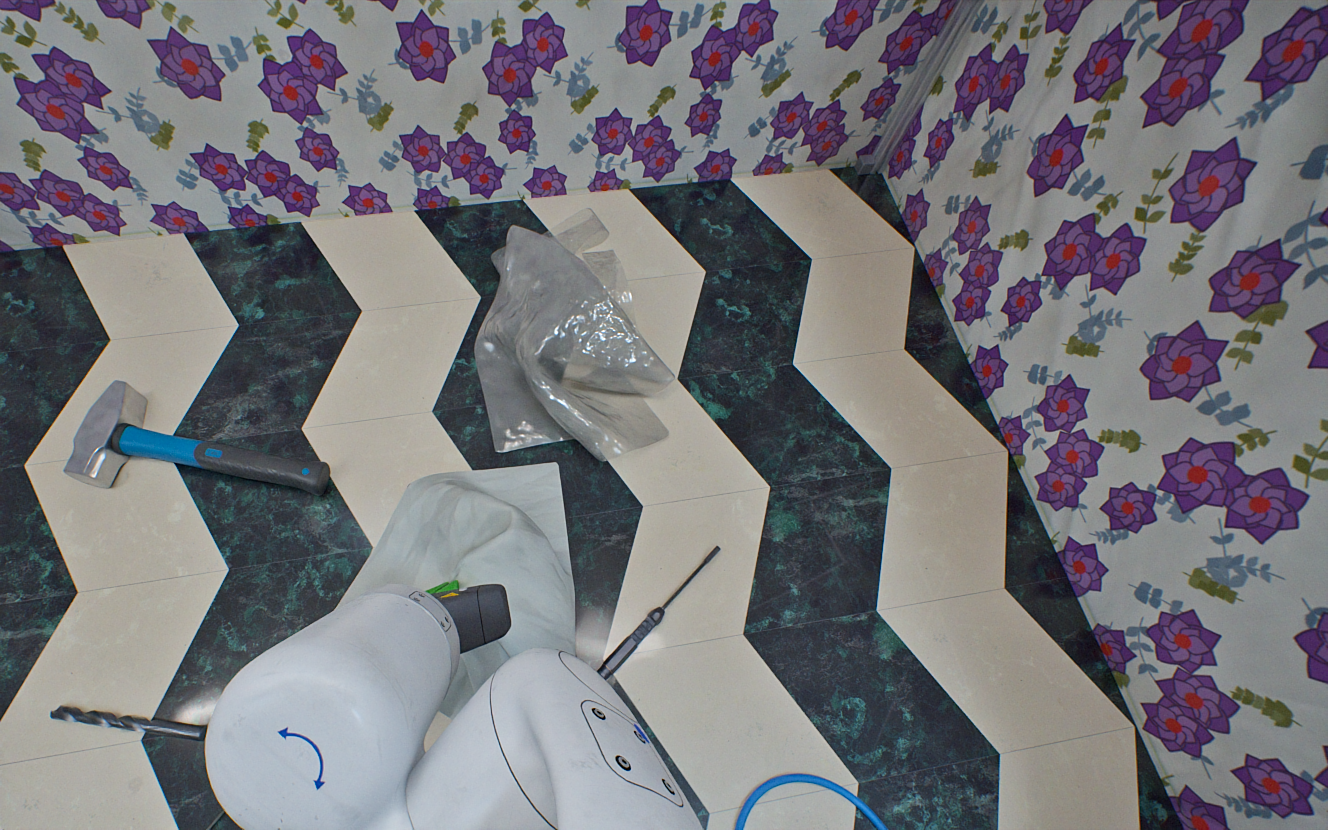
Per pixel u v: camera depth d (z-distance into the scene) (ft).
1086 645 1.956
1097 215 1.777
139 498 2.014
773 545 2.039
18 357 2.189
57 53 1.784
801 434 2.196
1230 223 1.465
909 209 2.545
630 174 2.529
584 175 2.494
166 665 1.828
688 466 2.132
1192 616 1.669
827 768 1.794
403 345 2.268
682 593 1.968
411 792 0.711
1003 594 2.007
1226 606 1.584
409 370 2.230
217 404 2.151
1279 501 1.444
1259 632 1.520
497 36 1.948
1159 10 1.551
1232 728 1.609
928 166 2.407
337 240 2.435
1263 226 1.404
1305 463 1.387
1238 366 1.488
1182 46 1.512
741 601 1.965
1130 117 1.653
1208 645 1.639
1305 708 1.449
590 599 1.949
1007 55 1.995
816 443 2.185
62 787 1.701
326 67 1.945
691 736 1.812
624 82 2.160
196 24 1.777
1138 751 1.844
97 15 1.716
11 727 1.751
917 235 2.519
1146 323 1.684
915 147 2.463
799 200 2.608
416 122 2.164
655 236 2.505
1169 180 1.581
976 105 2.143
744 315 2.377
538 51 2.012
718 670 1.884
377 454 2.104
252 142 2.128
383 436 2.130
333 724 0.634
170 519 1.992
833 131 2.506
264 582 1.929
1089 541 1.942
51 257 2.353
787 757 1.801
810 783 1.777
